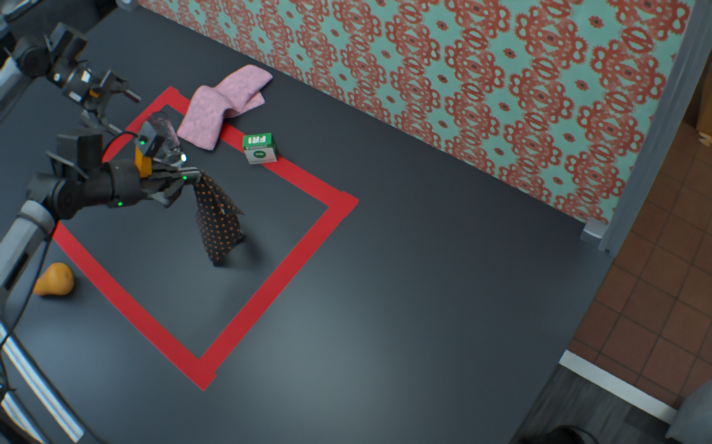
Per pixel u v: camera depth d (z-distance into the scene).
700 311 1.747
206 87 1.301
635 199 0.914
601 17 0.748
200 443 0.888
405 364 0.969
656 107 0.801
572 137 0.961
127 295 1.056
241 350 0.990
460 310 1.023
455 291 1.045
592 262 1.063
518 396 0.925
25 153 1.292
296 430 0.905
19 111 1.388
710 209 1.971
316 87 1.346
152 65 1.442
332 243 1.112
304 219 1.146
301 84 1.361
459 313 1.020
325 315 1.027
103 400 0.927
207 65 1.423
